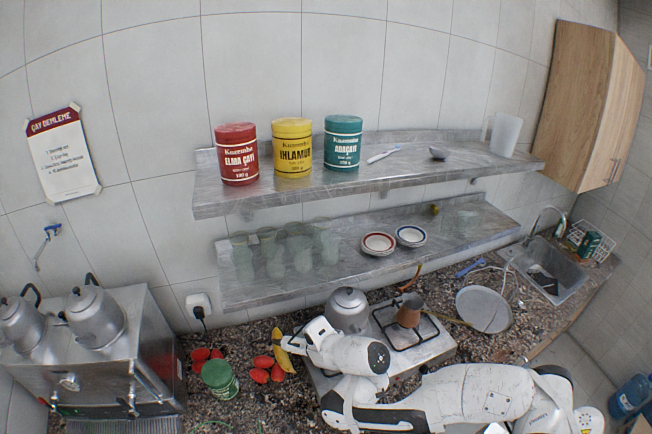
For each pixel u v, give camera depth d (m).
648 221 1.154
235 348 0.999
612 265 1.376
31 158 0.491
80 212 0.633
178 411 0.719
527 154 0.920
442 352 0.919
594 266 1.383
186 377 0.869
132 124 0.586
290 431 0.745
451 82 0.839
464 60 0.806
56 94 0.453
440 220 1.052
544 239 1.640
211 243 0.857
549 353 1.786
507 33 0.791
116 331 0.567
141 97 0.562
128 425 0.661
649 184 1.112
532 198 1.442
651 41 0.722
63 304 0.611
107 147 0.586
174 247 0.814
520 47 0.842
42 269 0.649
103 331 0.527
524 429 0.296
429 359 0.900
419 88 0.815
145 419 0.677
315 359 0.602
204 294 0.934
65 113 0.482
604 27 0.919
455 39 0.753
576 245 1.533
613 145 0.949
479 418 0.345
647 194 1.141
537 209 1.543
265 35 0.593
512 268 1.405
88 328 0.497
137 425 0.651
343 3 0.603
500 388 0.337
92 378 0.517
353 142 0.622
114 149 0.597
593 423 0.248
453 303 1.210
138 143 0.617
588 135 0.859
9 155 0.447
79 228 0.653
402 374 0.870
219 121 0.672
